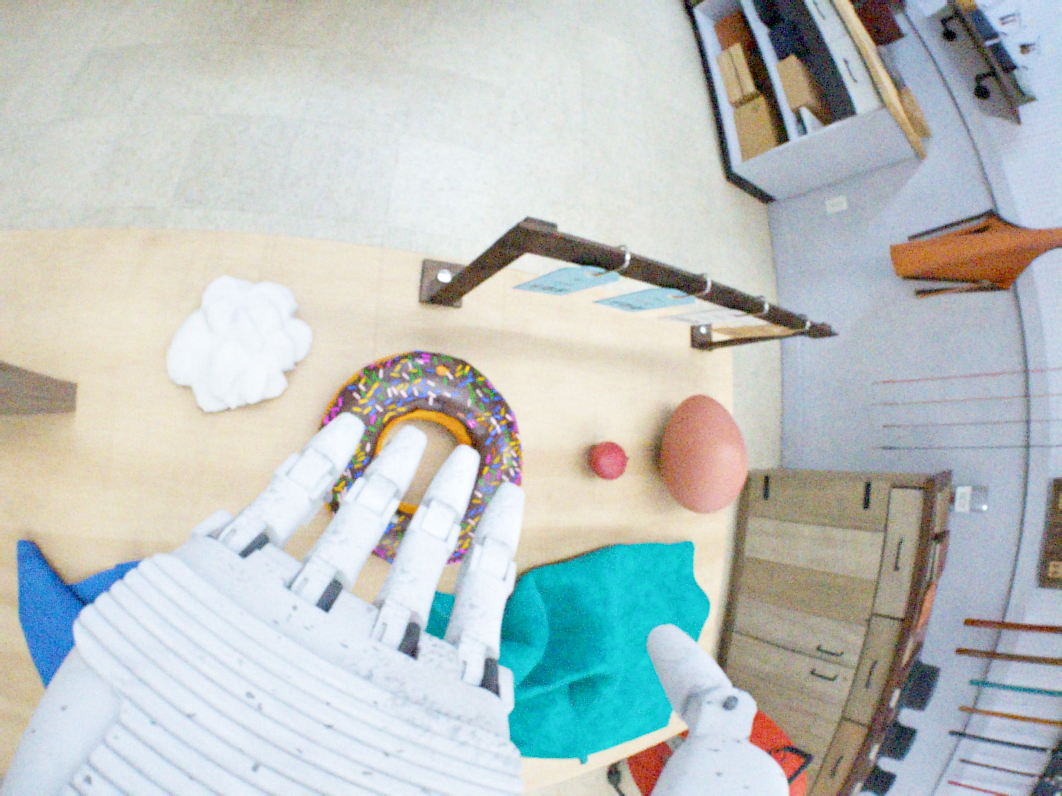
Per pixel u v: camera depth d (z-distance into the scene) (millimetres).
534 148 1333
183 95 790
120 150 709
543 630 220
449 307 246
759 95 1631
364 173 1076
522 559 260
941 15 828
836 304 1657
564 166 1384
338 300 217
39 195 571
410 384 202
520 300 267
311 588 86
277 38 916
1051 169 640
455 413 212
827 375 1699
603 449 265
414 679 72
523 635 218
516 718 233
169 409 172
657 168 1594
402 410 201
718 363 348
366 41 1060
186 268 176
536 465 267
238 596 62
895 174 1315
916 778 853
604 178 1461
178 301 175
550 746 224
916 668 916
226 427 187
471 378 218
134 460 160
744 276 1806
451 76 1200
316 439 129
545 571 247
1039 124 624
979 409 1056
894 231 1366
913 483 1039
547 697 239
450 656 91
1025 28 486
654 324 316
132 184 746
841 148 1338
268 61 912
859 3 1195
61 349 137
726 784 50
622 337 302
